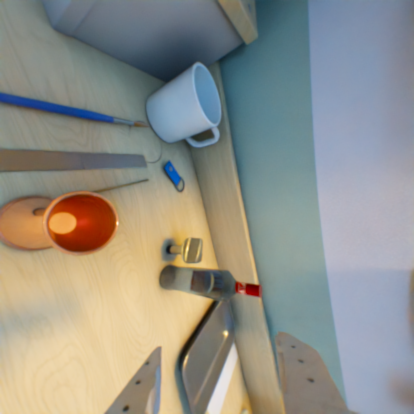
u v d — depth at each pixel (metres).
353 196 0.292
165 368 0.287
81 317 0.197
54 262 0.182
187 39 0.253
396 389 0.350
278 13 0.276
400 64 0.236
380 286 0.312
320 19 0.258
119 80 0.259
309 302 0.379
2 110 0.164
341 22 0.250
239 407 0.479
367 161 0.273
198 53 0.284
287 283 0.390
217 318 0.424
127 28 0.218
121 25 0.213
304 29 0.267
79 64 0.219
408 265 0.287
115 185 0.238
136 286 0.252
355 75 0.255
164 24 0.224
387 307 0.317
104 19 0.203
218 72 0.321
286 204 0.342
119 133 0.250
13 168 0.164
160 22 0.220
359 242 0.306
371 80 0.250
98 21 0.204
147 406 0.061
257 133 0.331
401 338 0.321
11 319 0.158
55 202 0.117
